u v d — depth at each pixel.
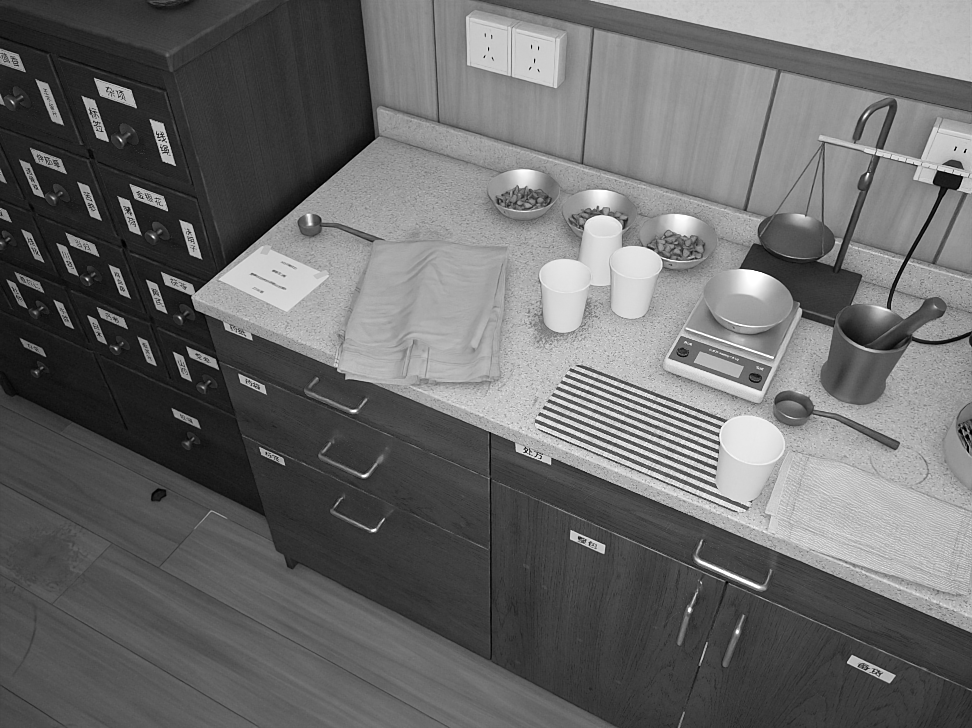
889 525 1.141
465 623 1.786
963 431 1.263
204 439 2.053
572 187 1.660
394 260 1.495
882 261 1.453
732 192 1.526
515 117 1.646
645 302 1.411
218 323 1.517
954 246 1.400
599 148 1.600
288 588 2.060
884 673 1.241
